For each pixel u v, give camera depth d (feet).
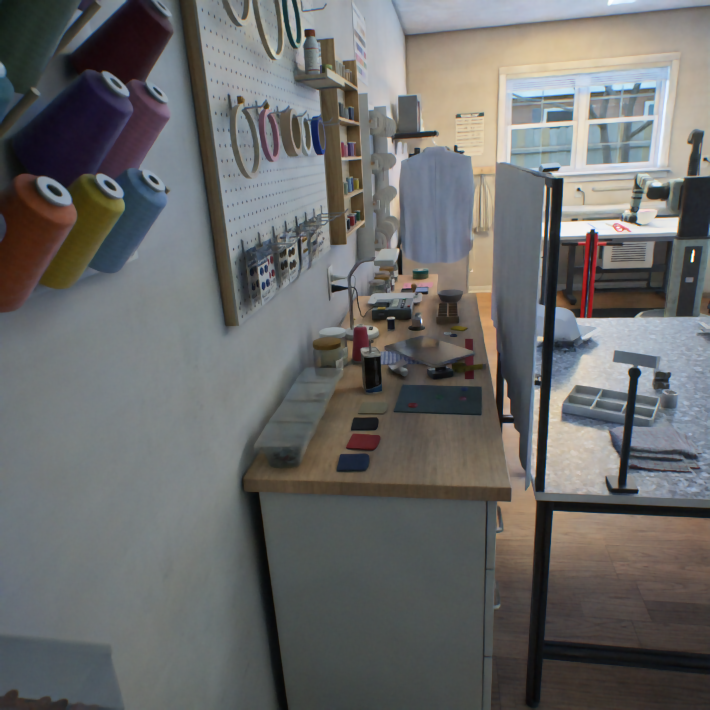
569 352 7.283
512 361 5.574
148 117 1.881
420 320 6.561
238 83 3.476
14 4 1.436
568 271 18.325
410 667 4.125
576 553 7.173
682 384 6.186
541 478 4.410
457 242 12.505
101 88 1.626
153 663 2.642
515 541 7.460
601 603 6.376
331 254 6.652
